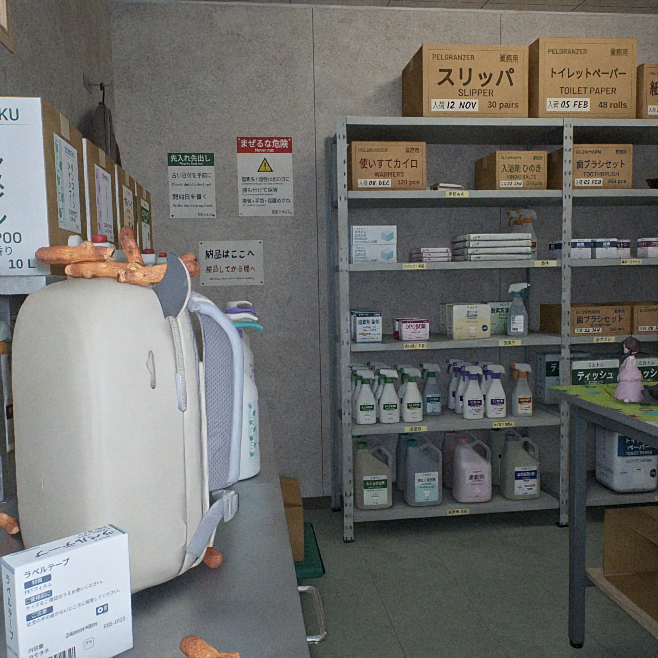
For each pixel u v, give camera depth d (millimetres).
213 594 632
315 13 3004
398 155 2734
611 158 2841
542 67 2753
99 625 521
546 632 2075
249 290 3070
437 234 3161
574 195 2796
